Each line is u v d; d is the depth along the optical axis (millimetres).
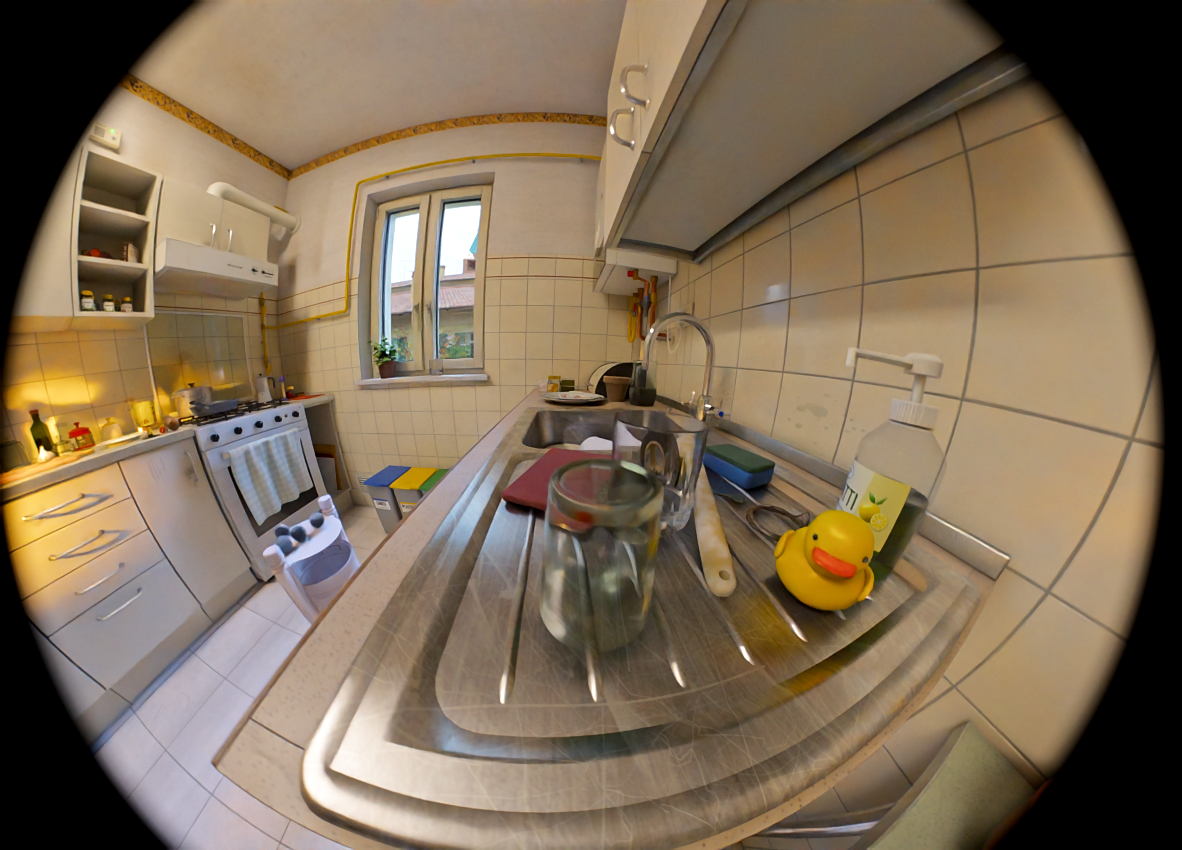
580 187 1024
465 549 168
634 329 1174
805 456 334
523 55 457
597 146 935
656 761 50
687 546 187
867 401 230
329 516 571
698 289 685
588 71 560
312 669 58
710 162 263
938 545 115
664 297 958
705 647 103
